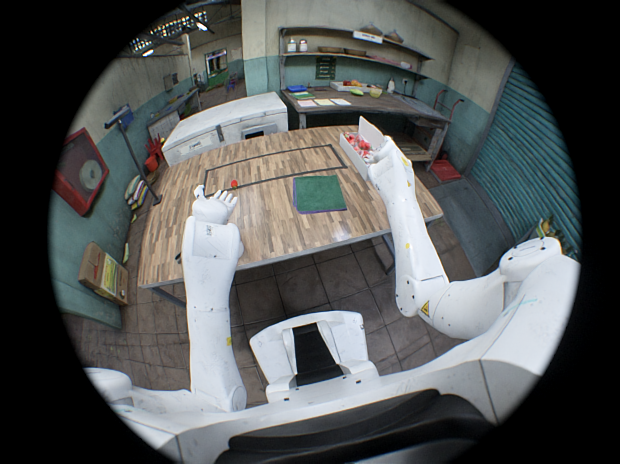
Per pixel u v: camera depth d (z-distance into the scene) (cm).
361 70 137.1
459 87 131.0
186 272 24.1
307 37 93.5
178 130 102.2
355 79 147.0
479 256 139.6
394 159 39.0
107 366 50.7
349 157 89.2
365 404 8.0
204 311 24.1
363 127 86.0
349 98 123.6
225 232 29.3
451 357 6.8
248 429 5.7
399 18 65.6
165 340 95.0
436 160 214.1
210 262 25.9
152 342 90.0
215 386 19.8
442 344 101.0
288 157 88.7
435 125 143.4
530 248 8.3
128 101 99.1
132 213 164.4
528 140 65.7
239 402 21.7
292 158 88.2
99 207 87.5
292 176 80.7
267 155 89.9
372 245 148.3
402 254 35.2
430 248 33.2
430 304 25.1
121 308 96.9
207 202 32.9
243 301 121.7
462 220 163.2
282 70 120.0
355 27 84.5
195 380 19.8
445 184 191.2
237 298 122.6
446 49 90.8
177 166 90.0
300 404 10.3
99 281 65.9
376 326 114.1
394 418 5.0
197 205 30.2
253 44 84.6
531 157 70.6
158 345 90.4
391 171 39.7
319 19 73.9
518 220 117.8
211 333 23.5
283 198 73.6
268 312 118.7
